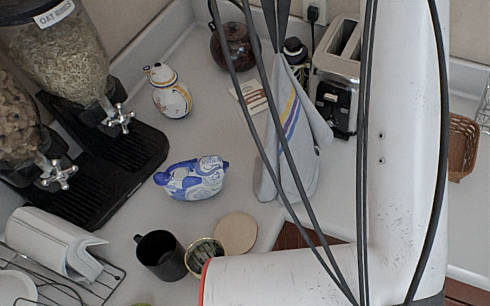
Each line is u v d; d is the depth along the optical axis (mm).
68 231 652
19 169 630
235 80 186
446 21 273
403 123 279
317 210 841
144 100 998
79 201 802
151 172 865
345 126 902
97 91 696
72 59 602
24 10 507
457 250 801
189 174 778
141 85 1024
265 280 294
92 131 825
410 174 287
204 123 963
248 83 1032
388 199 299
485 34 898
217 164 770
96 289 735
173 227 809
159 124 956
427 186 289
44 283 738
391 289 295
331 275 242
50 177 663
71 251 646
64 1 545
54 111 734
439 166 227
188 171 782
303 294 288
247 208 838
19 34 632
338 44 918
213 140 935
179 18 1094
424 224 296
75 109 699
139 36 976
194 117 972
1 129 552
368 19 242
